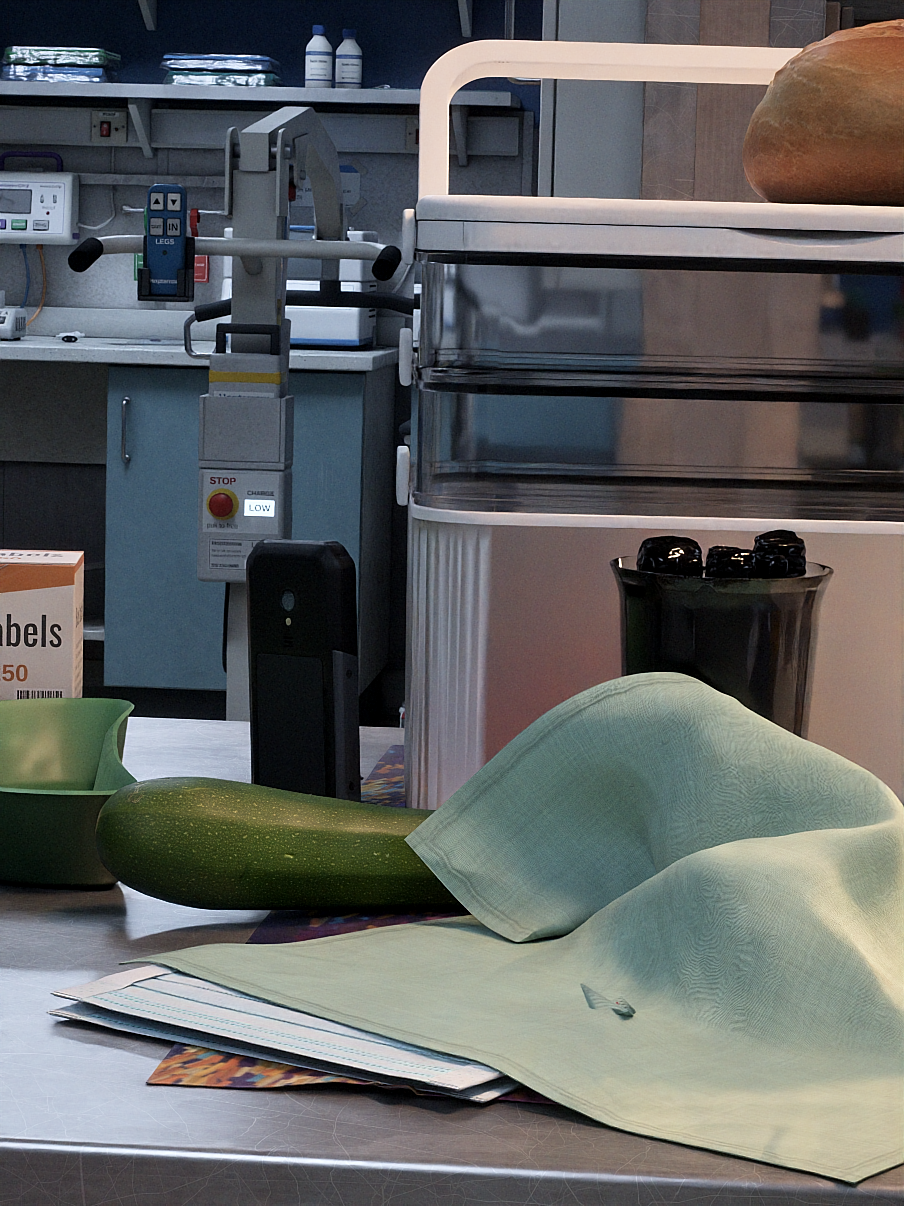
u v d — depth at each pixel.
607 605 1.326
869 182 1.330
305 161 5.238
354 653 1.367
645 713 1.172
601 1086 0.975
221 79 7.159
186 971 1.086
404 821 1.224
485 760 1.333
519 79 3.164
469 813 1.208
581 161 3.151
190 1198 0.917
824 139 1.325
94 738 1.491
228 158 4.856
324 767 1.370
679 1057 1.017
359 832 1.212
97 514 7.569
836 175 1.332
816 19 2.671
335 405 6.891
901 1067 1.014
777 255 1.310
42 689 1.565
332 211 5.710
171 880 1.194
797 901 1.059
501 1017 1.040
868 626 1.331
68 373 7.485
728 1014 1.049
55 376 7.489
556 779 1.200
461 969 1.135
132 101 7.205
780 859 1.076
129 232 7.476
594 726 1.185
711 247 1.309
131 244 4.812
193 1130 0.934
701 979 1.065
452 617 1.329
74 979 1.117
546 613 1.326
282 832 1.201
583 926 1.165
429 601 1.337
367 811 1.222
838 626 1.331
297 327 7.069
